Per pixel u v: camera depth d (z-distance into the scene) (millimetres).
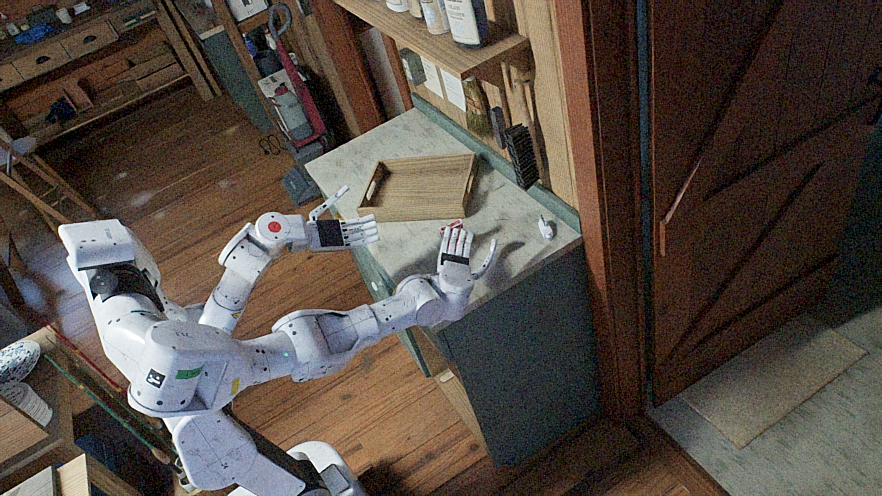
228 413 1459
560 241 1648
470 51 1421
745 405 2126
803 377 2145
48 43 4341
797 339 2253
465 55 1413
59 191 3744
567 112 1388
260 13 3698
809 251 2068
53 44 4383
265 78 3815
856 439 1962
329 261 3243
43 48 4366
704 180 1546
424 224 1841
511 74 1569
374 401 2535
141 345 1022
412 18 1642
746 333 2150
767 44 1374
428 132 2200
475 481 2182
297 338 1199
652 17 1207
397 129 2268
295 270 3260
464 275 1401
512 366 1834
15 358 2103
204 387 1088
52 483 1688
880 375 2088
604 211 1506
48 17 4601
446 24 1512
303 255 3333
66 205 4423
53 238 4134
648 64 1289
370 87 3290
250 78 4094
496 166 1924
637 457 2098
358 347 1276
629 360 1961
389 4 1706
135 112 5314
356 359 2720
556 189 1684
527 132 1565
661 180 1496
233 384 1093
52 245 4076
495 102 1741
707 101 1414
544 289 1709
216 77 5415
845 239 2521
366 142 2258
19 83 4424
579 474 2107
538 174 1665
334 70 3348
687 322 1950
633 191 1498
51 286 3731
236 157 4296
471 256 1693
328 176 2159
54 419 1861
